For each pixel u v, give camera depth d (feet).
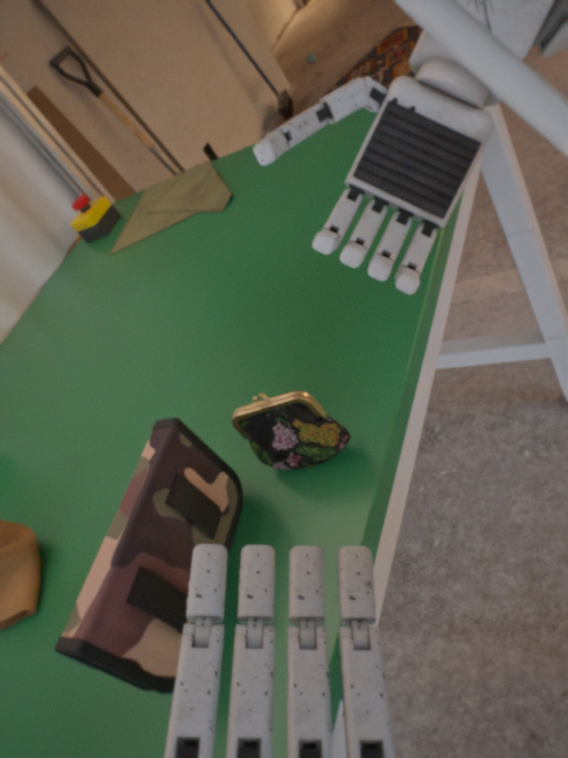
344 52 12.239
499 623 3.672
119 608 1.291
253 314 2.356
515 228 3.297
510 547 3.937
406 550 4.325
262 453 1.640
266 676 0.687
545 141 6.603
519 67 0.239
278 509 1.635
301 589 0.761
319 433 1.549
